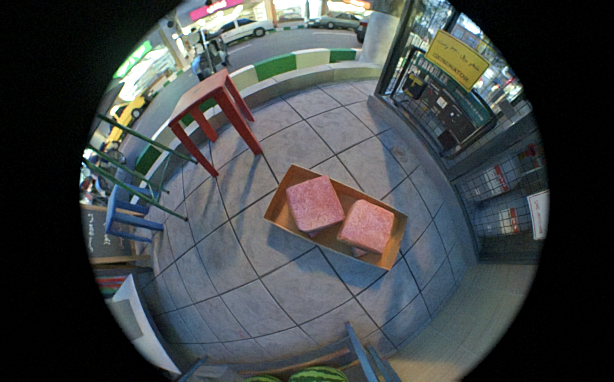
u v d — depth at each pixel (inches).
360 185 24.79
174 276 17.36
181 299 15.63
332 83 34.91
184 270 18.44
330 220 17.69
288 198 18.85
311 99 31.65
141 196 9.56
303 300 18.93
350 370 9.68
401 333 15.19
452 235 21.65
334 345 12.40
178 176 25.07
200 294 17.26
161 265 17.44
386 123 29.90
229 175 25.01
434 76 12.41
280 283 19.77
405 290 18.89
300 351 14.76
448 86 11.21
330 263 21.05
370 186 24.75
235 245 21.26
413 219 23.01
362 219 17.93
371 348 13.00
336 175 25.18
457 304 12.63
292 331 16.63
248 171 25.25
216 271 19.45
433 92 15.23
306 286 19.74
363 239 17.08
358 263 20.97
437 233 22.02
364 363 6.42
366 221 17.80
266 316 17.47
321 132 27.96
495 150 7.12
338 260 21.15
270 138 27.45
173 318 12.45
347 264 20.94
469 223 17.10
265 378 6.98
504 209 8.64
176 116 9.40
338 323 17.39
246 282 19.42
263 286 19.44
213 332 14.11
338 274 20.49
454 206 21.03
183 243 20.33
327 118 29.30
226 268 19.86
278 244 21.73
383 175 25.47
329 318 17.80
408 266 20.44
